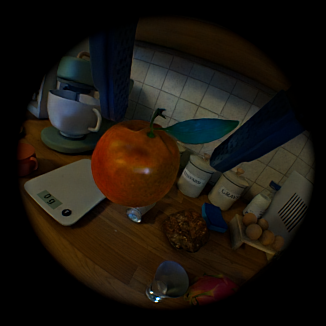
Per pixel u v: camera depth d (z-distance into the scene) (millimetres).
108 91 62
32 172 307
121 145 74
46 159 374
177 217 341
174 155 88
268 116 53
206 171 461
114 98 66
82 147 462
